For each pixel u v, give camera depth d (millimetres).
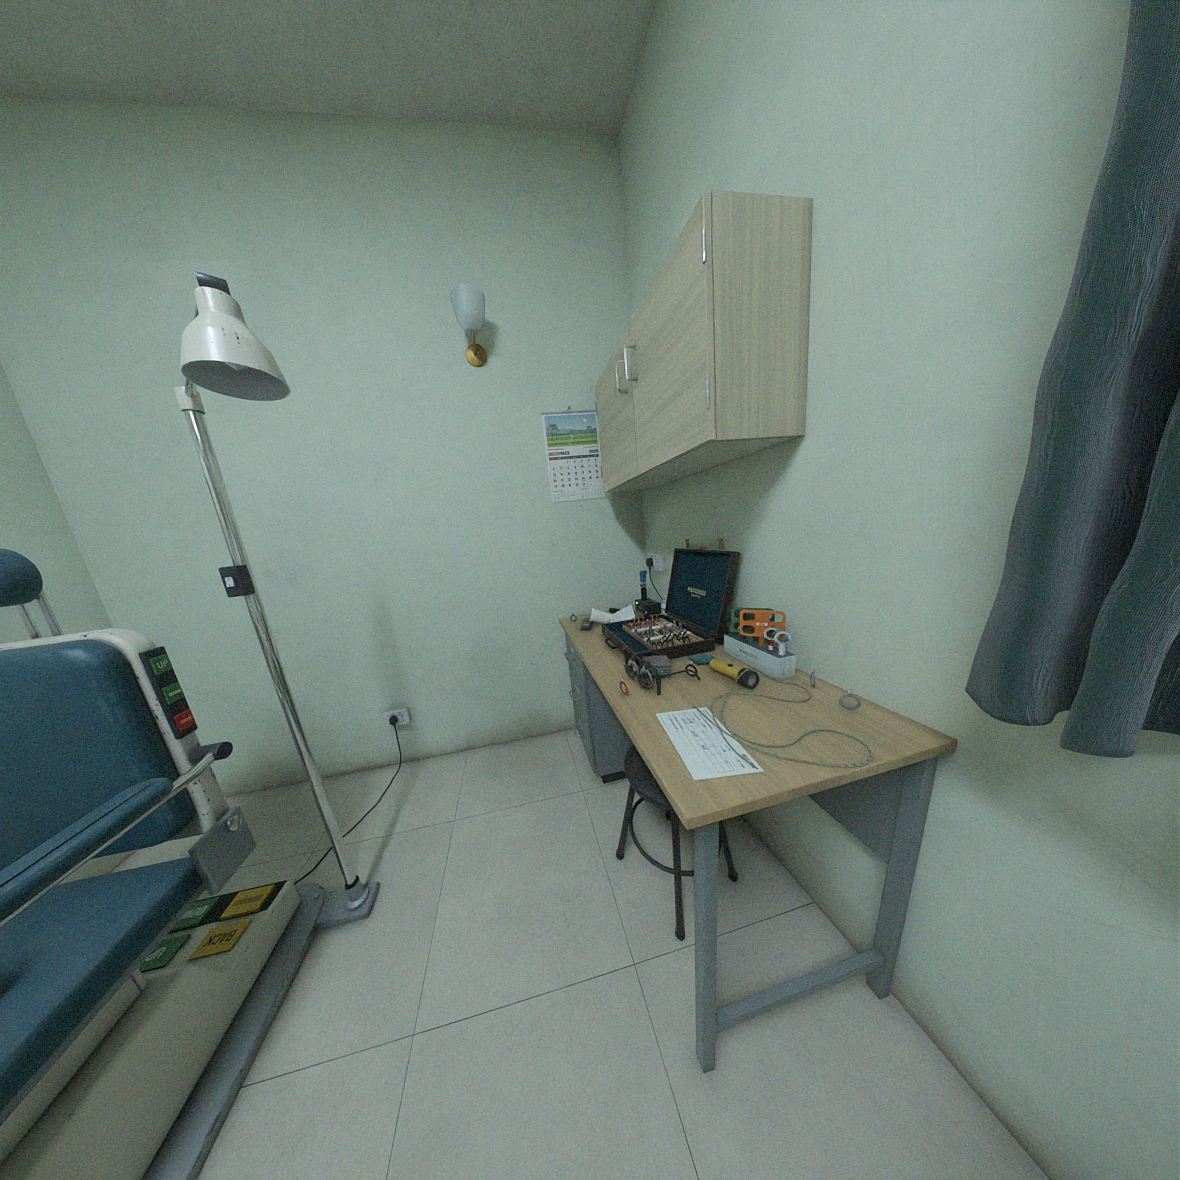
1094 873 403
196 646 1403
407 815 1344
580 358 1451
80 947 518
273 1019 755
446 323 1330
